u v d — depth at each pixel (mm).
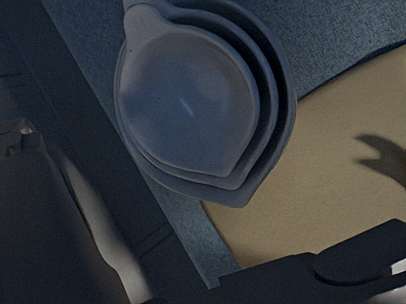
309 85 270
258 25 214
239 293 98
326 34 258
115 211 472
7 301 78
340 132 268
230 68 247
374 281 93
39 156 121
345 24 252
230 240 323
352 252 103
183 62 256
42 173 110
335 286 94
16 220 92
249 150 242
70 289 81
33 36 494
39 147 151
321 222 288
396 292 89
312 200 287
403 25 239
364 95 256
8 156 132
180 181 264
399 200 263
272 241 308
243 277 103
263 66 214
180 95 267
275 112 219
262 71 220
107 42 328
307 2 258
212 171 244
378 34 245
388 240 104
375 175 265
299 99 275
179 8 224
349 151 268
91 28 332
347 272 97
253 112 220
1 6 479
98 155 489
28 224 91
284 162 288
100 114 518
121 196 487
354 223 278
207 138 260
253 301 95
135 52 234
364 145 263
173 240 516
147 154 263
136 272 457
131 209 490
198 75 261
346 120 264
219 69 254
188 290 500
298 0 260
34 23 504
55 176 111
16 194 100
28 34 490
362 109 258
